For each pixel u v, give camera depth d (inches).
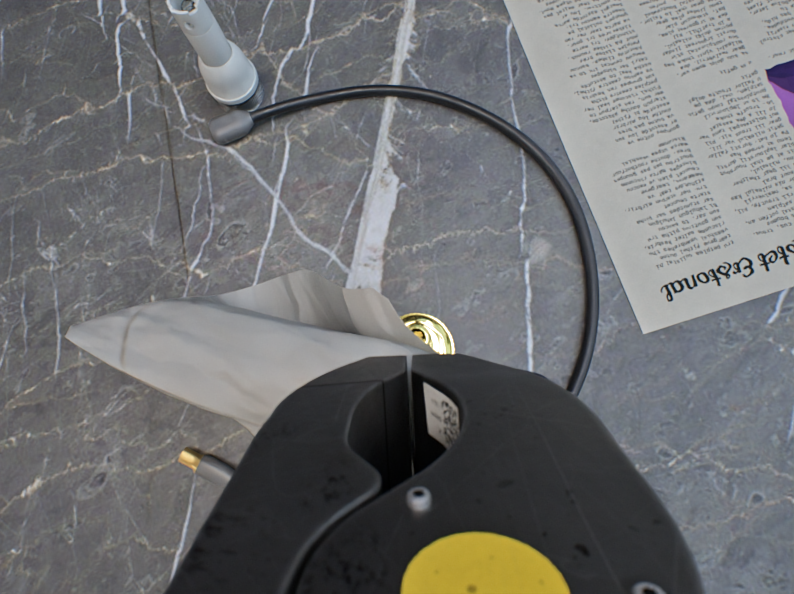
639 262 10.20
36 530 9.94
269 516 2.84
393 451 5.02
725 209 10.30
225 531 2.74
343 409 4.01
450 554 2.48
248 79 10.53
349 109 11.15
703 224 10.27
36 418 10.32
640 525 2.62
